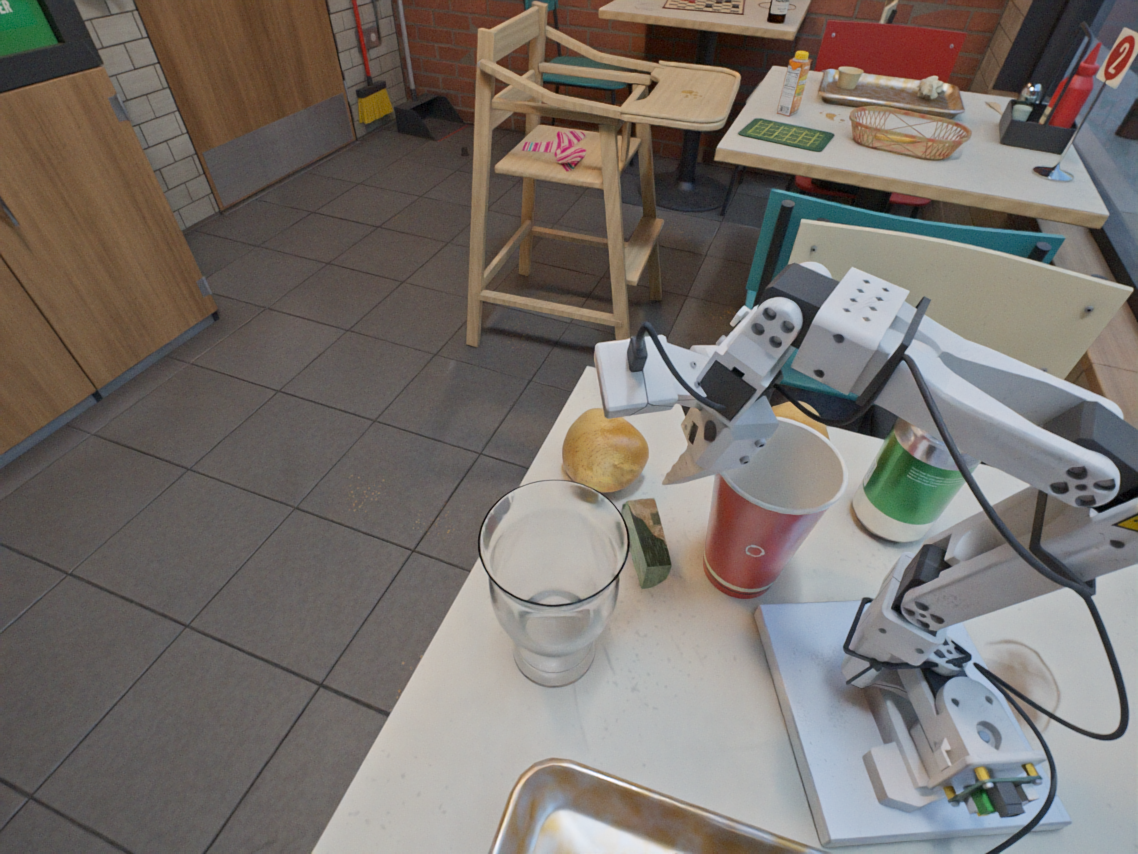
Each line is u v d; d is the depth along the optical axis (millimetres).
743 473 473
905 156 1202
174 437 1594
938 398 247
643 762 394
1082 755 406
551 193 2768
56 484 1469
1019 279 782
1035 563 223
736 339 284
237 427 1634
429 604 1274
